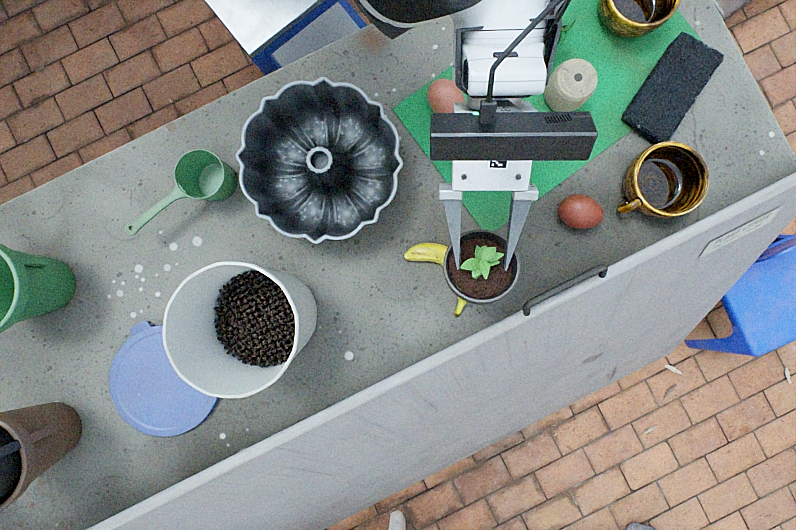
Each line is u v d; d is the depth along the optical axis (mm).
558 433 1492
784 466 1487
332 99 670
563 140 290
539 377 967
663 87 697
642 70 717
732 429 1492
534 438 1491
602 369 1201
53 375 704
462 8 325
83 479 699
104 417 702
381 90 719
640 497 1485
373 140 700
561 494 1486
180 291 548
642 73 717
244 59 1534
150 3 1540
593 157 712
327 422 641
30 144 1524
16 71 1532
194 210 713
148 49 1537
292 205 706
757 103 718
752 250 843
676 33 719
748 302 1224
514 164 415
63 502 698
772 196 646
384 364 705
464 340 644
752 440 1490
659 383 1497
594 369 1154
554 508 1484
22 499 698
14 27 1538
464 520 1482
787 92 1529
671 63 698
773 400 1495
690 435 1491
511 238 481
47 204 713
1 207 713
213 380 572
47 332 707
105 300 708
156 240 711
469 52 343
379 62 721
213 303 652
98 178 715
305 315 605
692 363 1499
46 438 621
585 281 644
